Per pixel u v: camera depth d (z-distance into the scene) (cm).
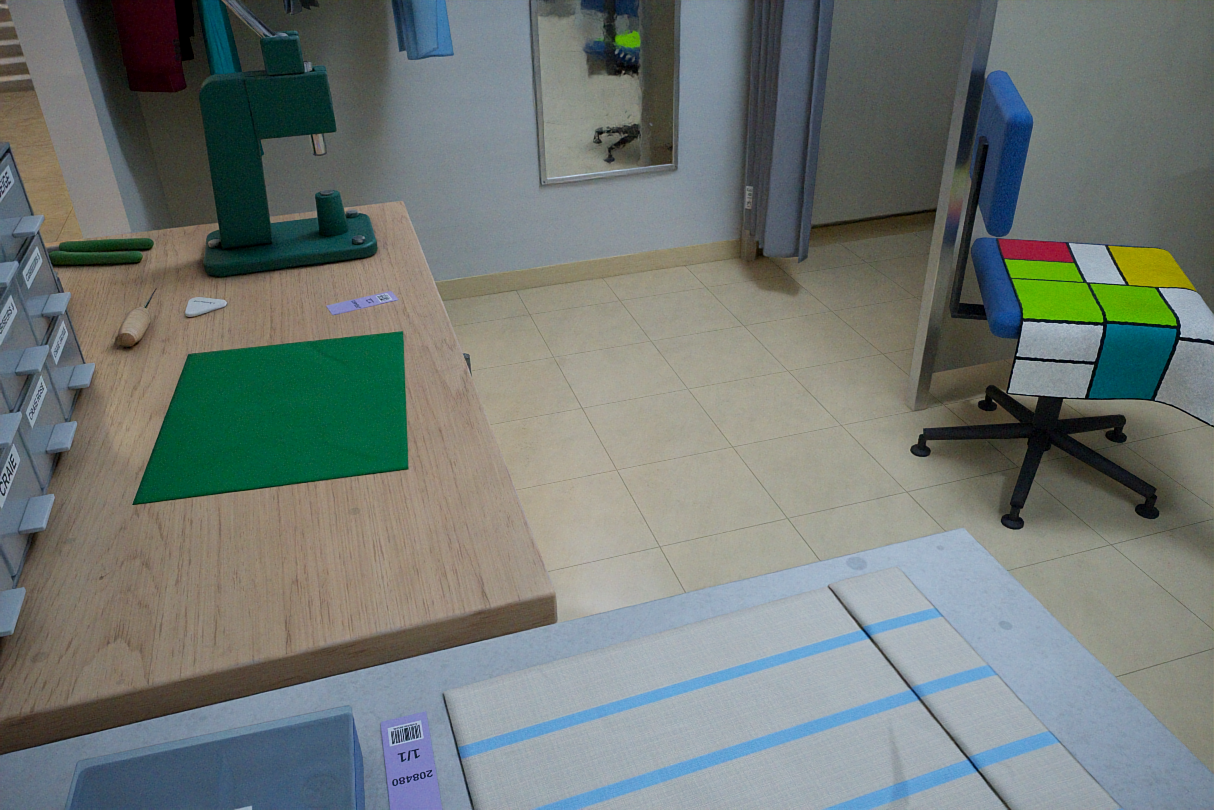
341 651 58.5
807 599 60.2
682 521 211.5
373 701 54.1
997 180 179.3
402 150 285.7
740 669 55.4
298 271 107.2
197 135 266.8
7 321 69.9
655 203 319.1
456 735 51.8
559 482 225.0
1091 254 211.9
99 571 64.2
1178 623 181.9
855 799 47.9
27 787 49.7
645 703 53.4
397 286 103.1
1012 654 56.1
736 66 304.1
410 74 275.8
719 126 312.4
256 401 82.7
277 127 103.8
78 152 206.1
